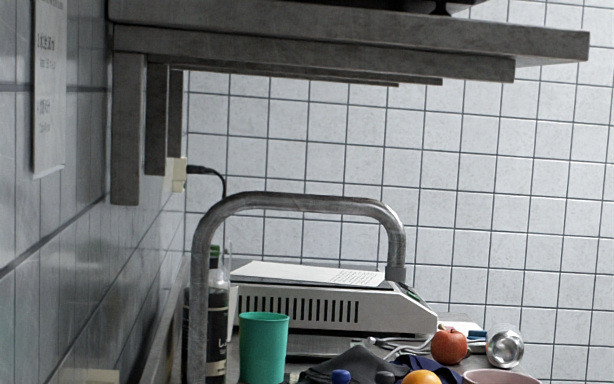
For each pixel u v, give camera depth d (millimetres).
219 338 1886
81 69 1023
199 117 3237
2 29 678
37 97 784
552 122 3406
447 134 3361
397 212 3379
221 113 3245
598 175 3459
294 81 3262
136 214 1657
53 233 899
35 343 834
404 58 1286
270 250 3338
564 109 3405
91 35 1083
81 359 1098
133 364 1701
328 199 1475
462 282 3450
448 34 1235
